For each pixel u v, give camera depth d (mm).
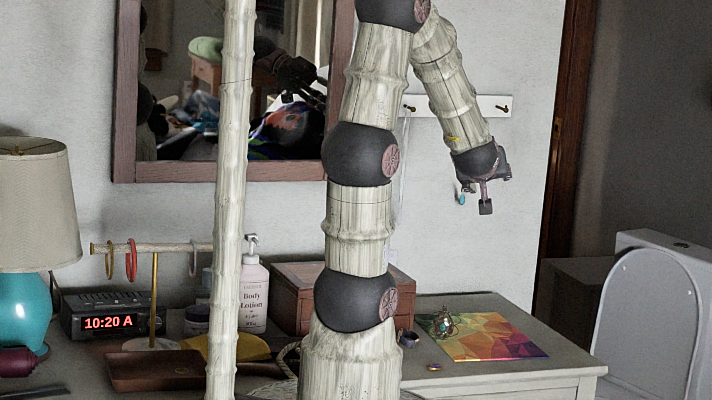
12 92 2586
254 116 2766
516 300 3132
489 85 2965
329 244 1968
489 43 2939
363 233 1934
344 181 1920
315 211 2885
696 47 4271
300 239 2888
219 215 1974
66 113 2634
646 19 4527
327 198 1958
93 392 2315
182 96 2699
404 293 2709
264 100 2765
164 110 2692
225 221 1972
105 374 2401
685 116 4332
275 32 2738
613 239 4743
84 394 2303
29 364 2331
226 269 1988
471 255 3056
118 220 2728
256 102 2760
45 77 2602
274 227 2859
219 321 2009
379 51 1907
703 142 4246
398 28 1910
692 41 4290
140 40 2639
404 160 2933
